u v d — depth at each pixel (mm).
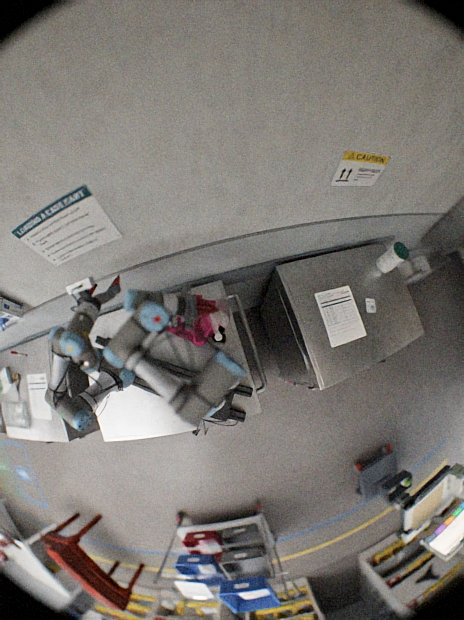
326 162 504
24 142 159
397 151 450
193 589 398
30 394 758
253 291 1484
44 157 223
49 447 1408
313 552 1089
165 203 521
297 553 1102
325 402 1726
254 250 936
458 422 1513
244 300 1626
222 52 167
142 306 420
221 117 319
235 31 122
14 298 556
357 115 329
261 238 854
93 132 243
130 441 1565
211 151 404
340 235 1006
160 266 821
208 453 1572
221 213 639
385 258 951
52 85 96
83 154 277
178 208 558
